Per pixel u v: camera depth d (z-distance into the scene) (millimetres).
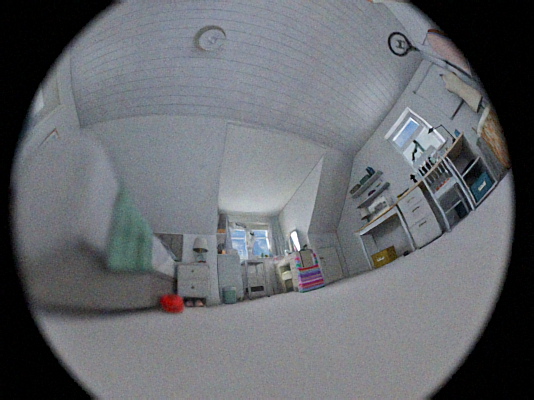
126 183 1601
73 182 153
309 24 675
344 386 63
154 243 893
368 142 2331
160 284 985
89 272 226
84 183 190
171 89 1236
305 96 1643
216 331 441
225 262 2337
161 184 1826
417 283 270
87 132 972
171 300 845
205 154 1919
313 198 2822
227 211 3790
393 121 1652
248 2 407
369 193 2243
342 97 1613
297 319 516
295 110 1845
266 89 1531
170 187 1888
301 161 2644
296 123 2047
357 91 1477
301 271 2106
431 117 863
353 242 2732
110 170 361
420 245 994
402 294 277
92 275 239
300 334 326
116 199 427
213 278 1943
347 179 2905
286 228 3817
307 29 747
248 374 143
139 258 573
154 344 207
